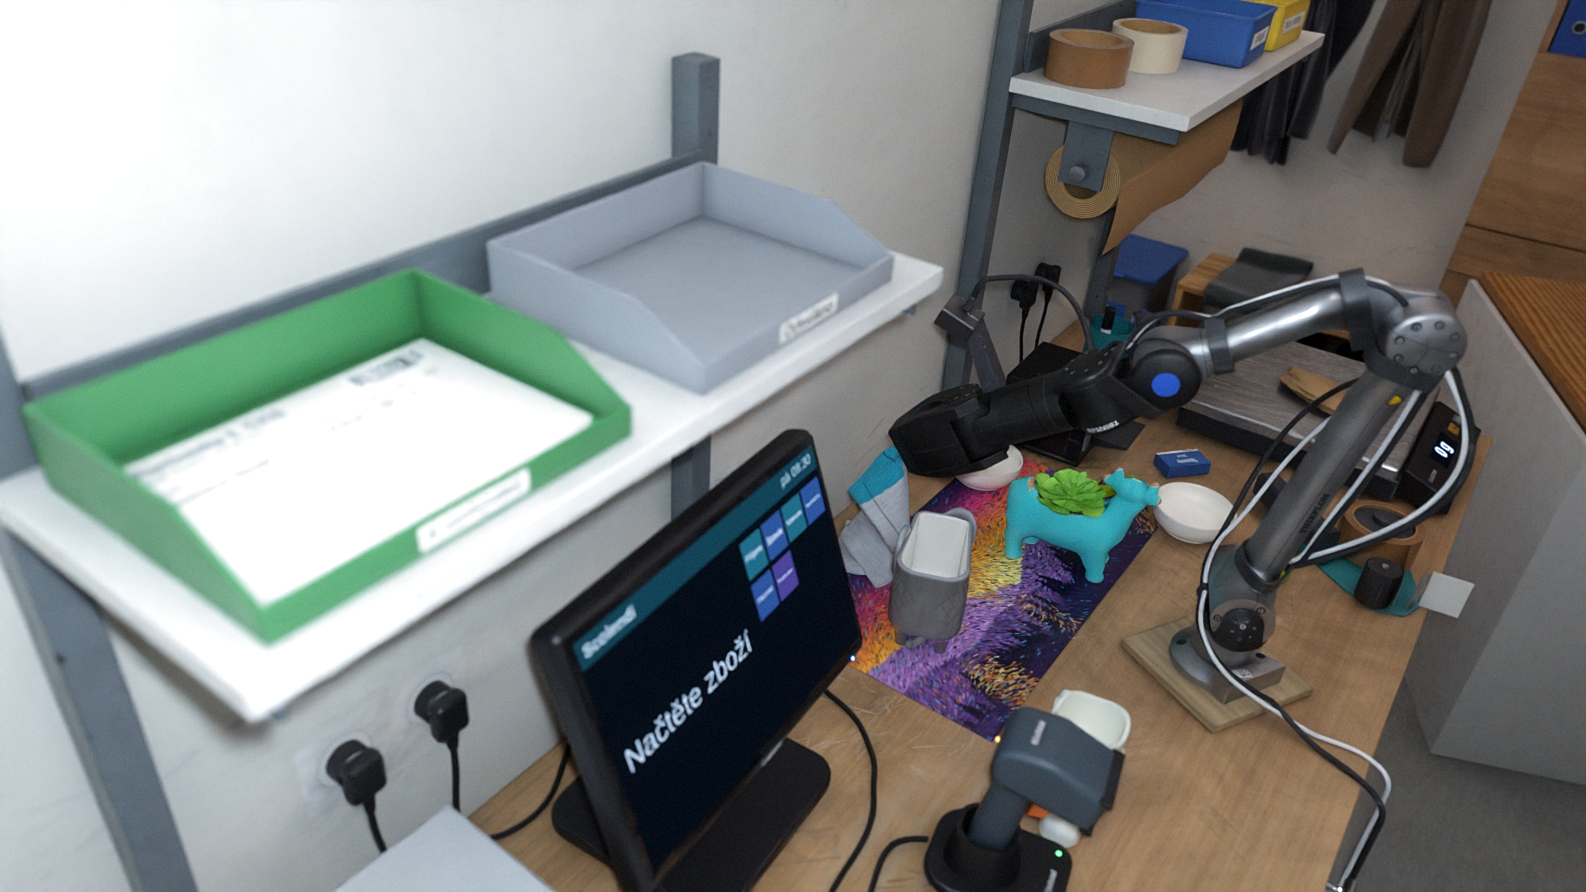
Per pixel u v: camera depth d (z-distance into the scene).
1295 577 1.482
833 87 1.160
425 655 0.962
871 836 1.096
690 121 0.950
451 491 0.593
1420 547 1.489
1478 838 2.209
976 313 1.239
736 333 0.773
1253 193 3.393
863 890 1.045
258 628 0.495
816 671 1.071
